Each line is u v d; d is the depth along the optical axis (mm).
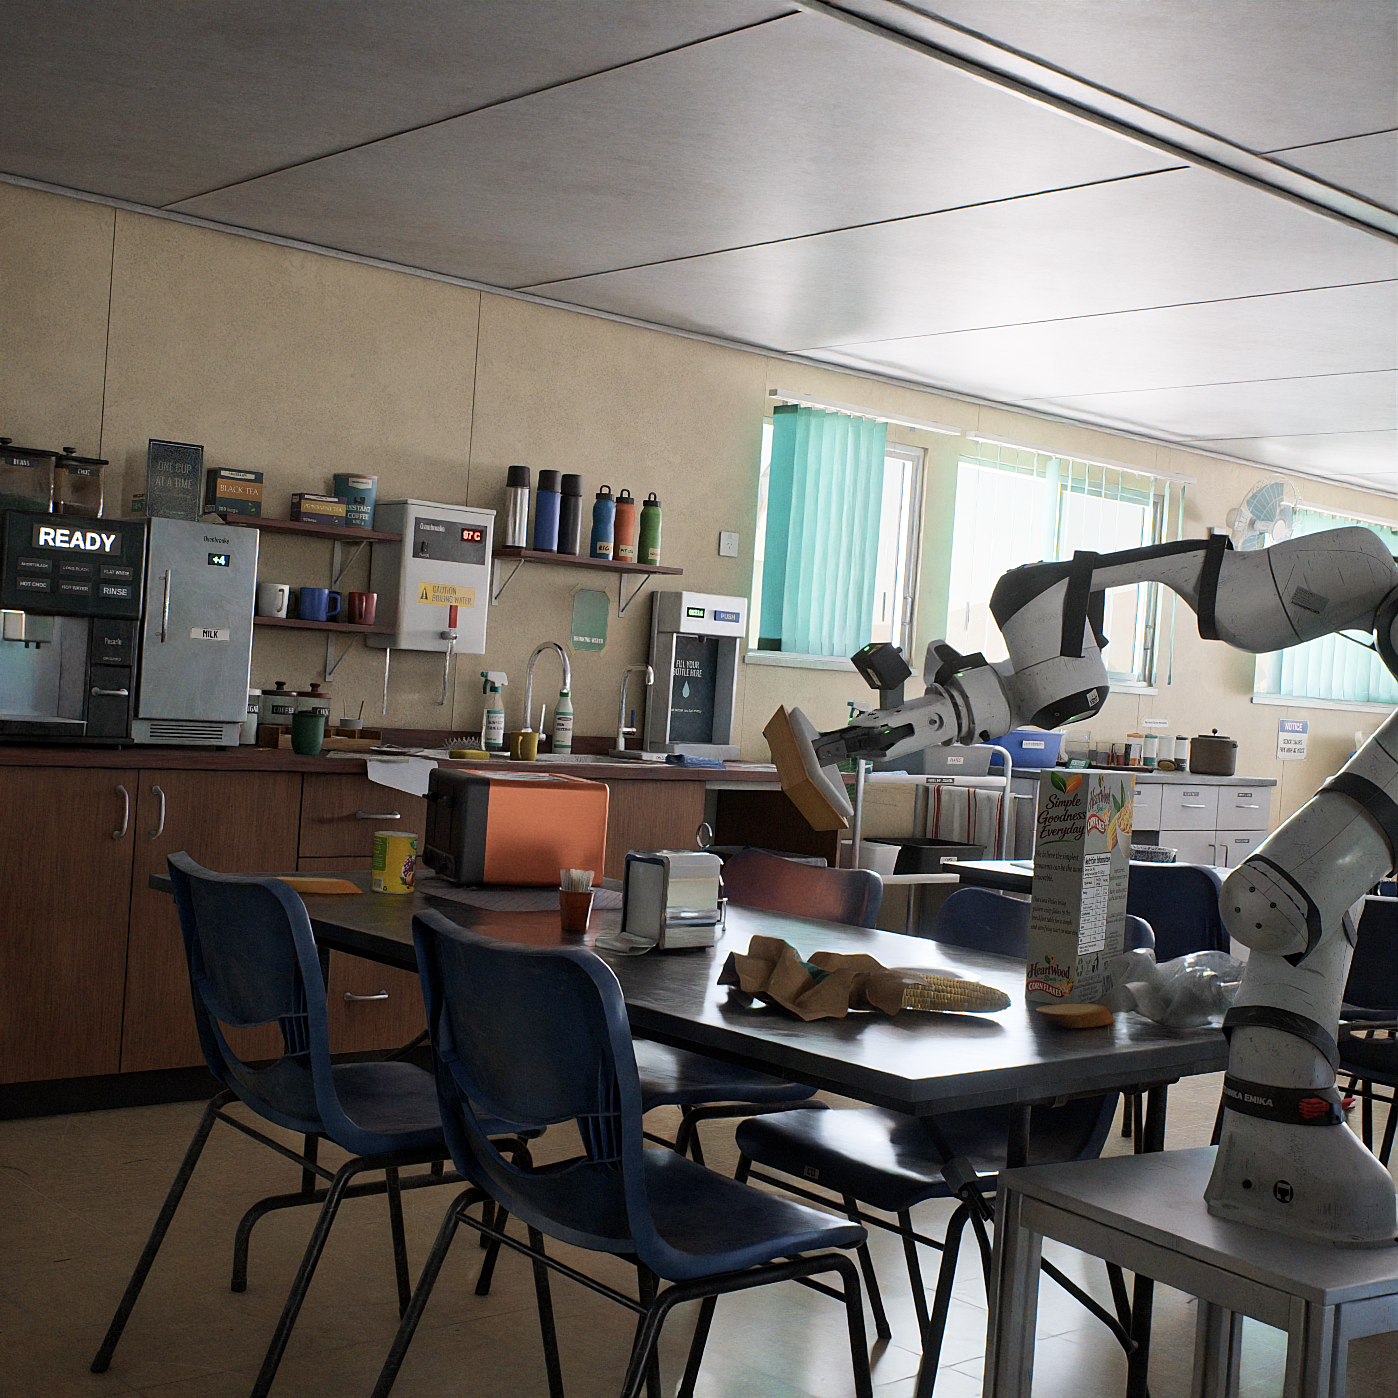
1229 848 7939
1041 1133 2986
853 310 5965
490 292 5957
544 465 6150
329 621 5543
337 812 4992
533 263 5599
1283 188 4247
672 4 3369
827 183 4491
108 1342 3009
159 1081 4776
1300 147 3947
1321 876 1973
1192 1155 2292
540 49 3662
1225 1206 2032
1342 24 3242
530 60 3733
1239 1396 3242
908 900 7281
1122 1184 2129
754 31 3471
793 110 3941
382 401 5738
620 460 6357
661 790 5728
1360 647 9443
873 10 3314
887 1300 3626
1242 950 8046
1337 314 5540
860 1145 2942
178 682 4816
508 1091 2374
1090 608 2173
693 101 3927
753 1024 2294
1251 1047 2043
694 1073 3454
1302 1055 2021
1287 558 1995
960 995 2463
